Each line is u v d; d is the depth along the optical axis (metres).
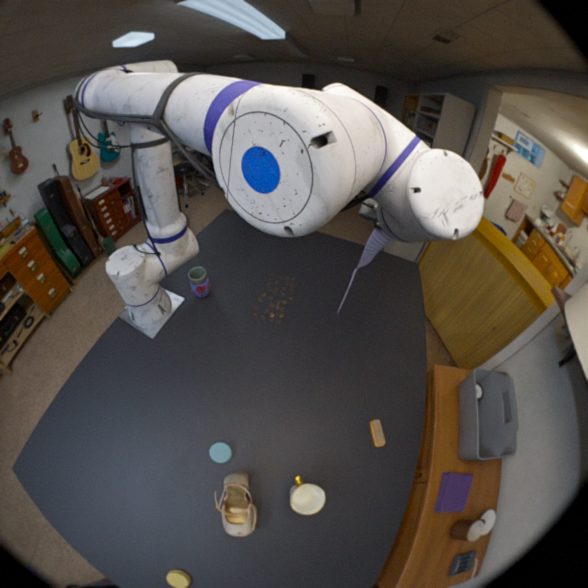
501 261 0.956
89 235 1.989
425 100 1.552
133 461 0.458
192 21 0.904
